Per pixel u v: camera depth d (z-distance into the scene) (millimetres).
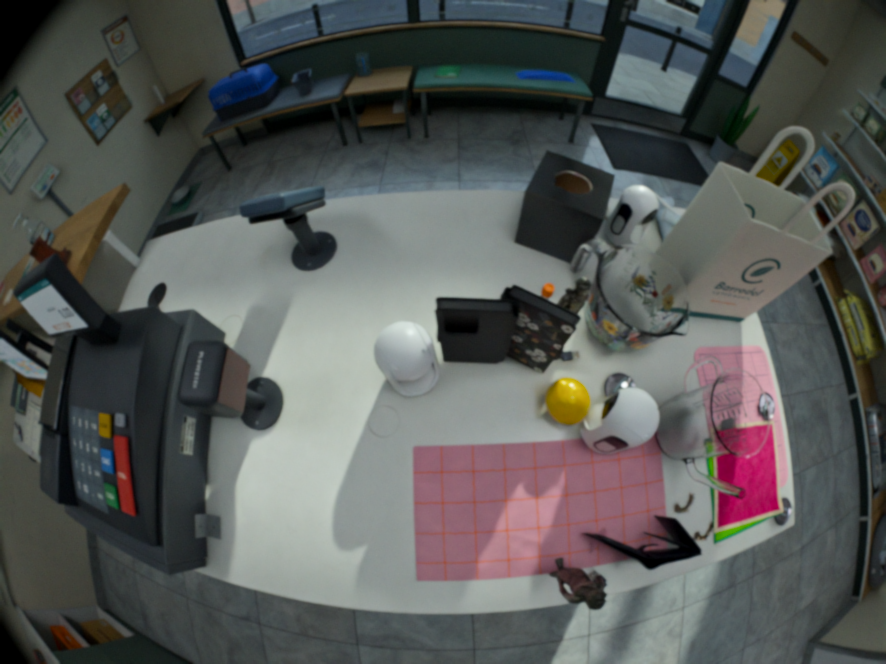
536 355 456
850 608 755
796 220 276
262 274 560
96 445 270
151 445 312
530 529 421
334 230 599
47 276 148
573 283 567
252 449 444
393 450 457
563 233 521
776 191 353
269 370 492
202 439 420
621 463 456
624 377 502
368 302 541
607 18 1437
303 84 1579
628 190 511
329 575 383
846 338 1481
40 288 153
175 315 407
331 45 1600
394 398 484
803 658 739
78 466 259
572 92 1712
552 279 568
